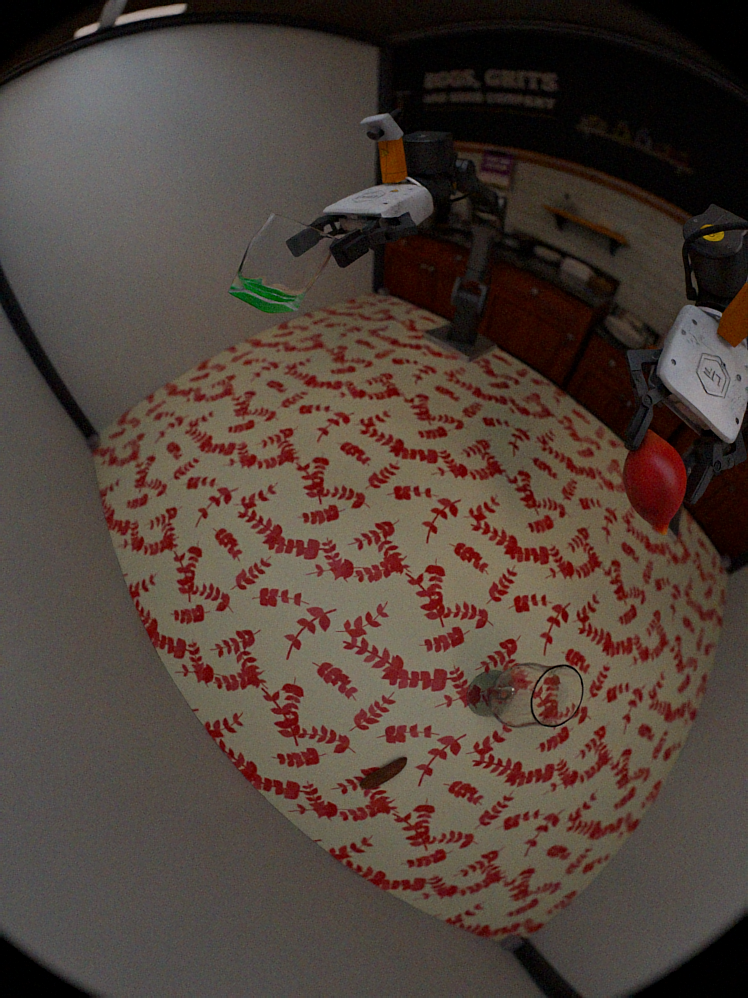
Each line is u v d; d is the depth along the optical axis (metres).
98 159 0.148
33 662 0.122
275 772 0.289
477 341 0.758
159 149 0.216
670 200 0.384
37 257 0.211
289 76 0.178
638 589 0.412
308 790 0.277
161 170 0.262
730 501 0.682
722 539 0.772
